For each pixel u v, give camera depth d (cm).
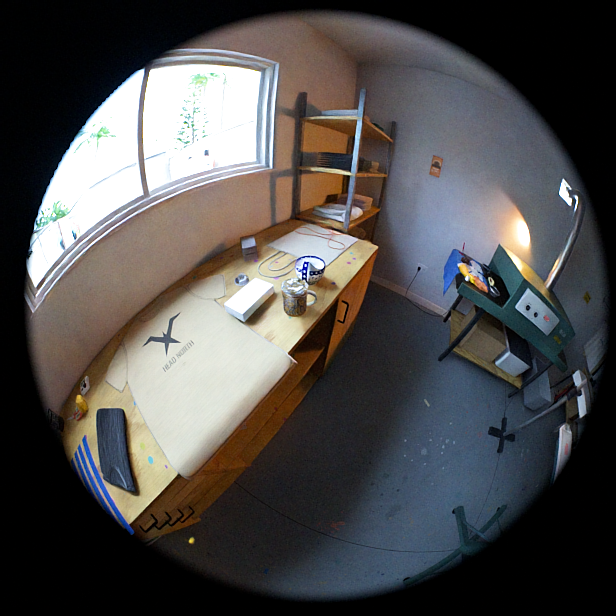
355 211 131.3
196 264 82.0
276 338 57.3
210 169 66.3
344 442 105.1
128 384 35.3
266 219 112.0
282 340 57.0
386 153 129.7
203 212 71.3
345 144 136.0
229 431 36.1
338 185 166.1
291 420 114.8
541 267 82.3
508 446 71.4
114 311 45.4
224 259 86.8
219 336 55.0
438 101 61.3
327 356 113.0
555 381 88.1
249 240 86.1
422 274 187.9
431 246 163.6
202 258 83.9
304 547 41.7
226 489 65.3
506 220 94.1
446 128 78.8
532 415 82.4
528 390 101.5
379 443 103.7
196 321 58.0
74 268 20.8
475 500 44.9
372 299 207.8
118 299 46.4
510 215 88.2
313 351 101.4
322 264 75.9
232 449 59.9
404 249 184.3
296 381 88.4
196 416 36.0
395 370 147.2
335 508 68.3
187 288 69.7
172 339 51.2
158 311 58.8
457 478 69.7
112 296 43.0
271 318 62.7
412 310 200.4
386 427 112.4
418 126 93.1
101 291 36.8
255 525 52.0
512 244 100.8
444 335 176.5
